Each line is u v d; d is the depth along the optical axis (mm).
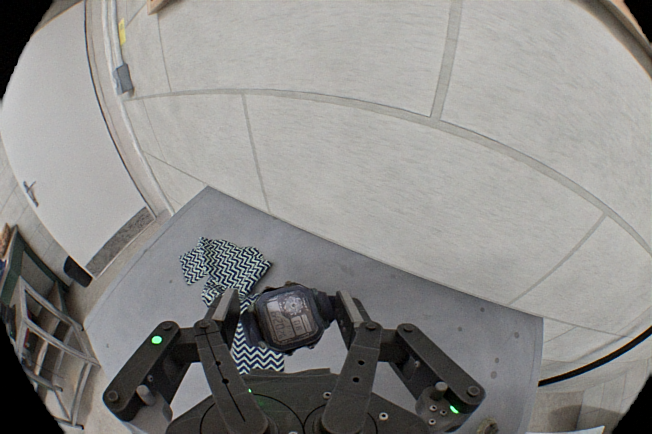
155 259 298
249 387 53
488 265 230
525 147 131
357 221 292
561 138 106
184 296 261
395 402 181
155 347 54
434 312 265
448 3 91
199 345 65
